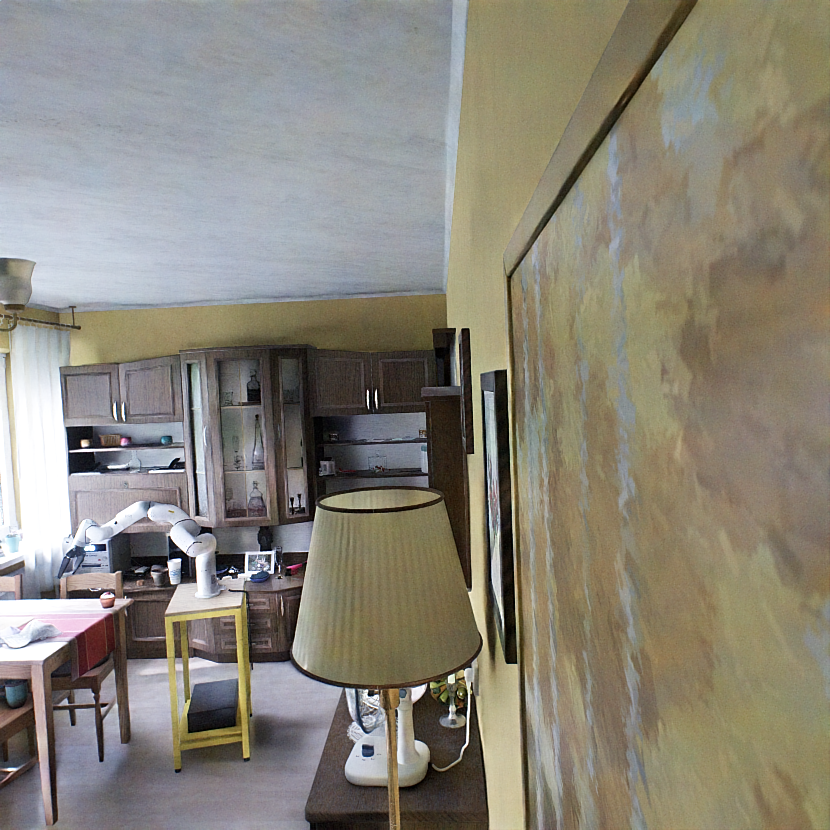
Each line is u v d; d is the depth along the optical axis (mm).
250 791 2855
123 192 2085
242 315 4676
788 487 110
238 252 3061
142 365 4357
